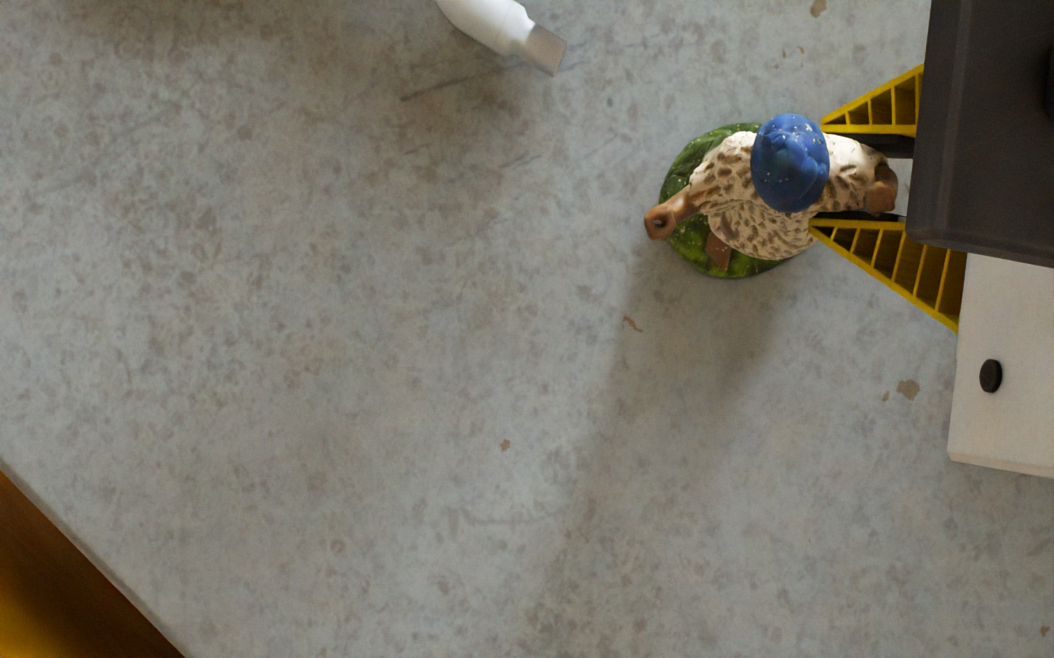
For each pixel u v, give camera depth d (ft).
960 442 2.228
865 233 2.465
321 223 2.763
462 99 2.766
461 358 2.760
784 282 2.762
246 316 2.761
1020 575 2.755
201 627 2.753
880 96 2.464
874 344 2.760
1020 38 1.895
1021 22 1.895
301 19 2.768
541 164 2.765
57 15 2.768
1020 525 2.756
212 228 2.763
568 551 2.755
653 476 2.757
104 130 2.765
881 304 2.761
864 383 2.759
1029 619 2.754
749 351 2.760
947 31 1.915
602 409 2.759
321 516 2.756
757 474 2.757
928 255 2.383
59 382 2.759
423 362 2.760
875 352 2.760
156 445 2.757
